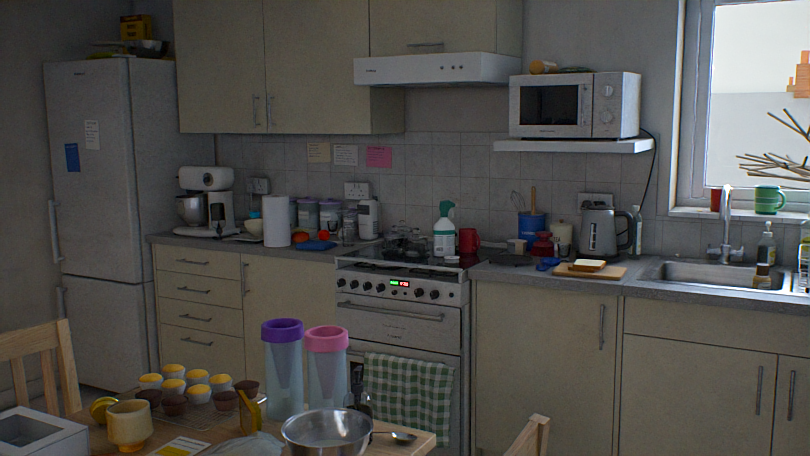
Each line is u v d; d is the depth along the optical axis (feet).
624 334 8.558
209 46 12.055
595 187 10.292
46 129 12.840
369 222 11.350
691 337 8.189
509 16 10.018
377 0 10.393
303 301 10.863
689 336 8.198
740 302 7.767
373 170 12.057
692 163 10.250
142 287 12.260
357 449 4.981
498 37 9.726
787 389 7.781
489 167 11.037
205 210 12.068
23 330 6.796
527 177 10.764
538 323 9.070
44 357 7.001
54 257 12.750
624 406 8.687
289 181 12.952
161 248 12.194
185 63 12.371
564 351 8.956
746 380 7.970
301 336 5.997
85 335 12.962
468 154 11.175
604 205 9.688
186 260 11.946
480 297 9.411
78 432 5.220
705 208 10.037
